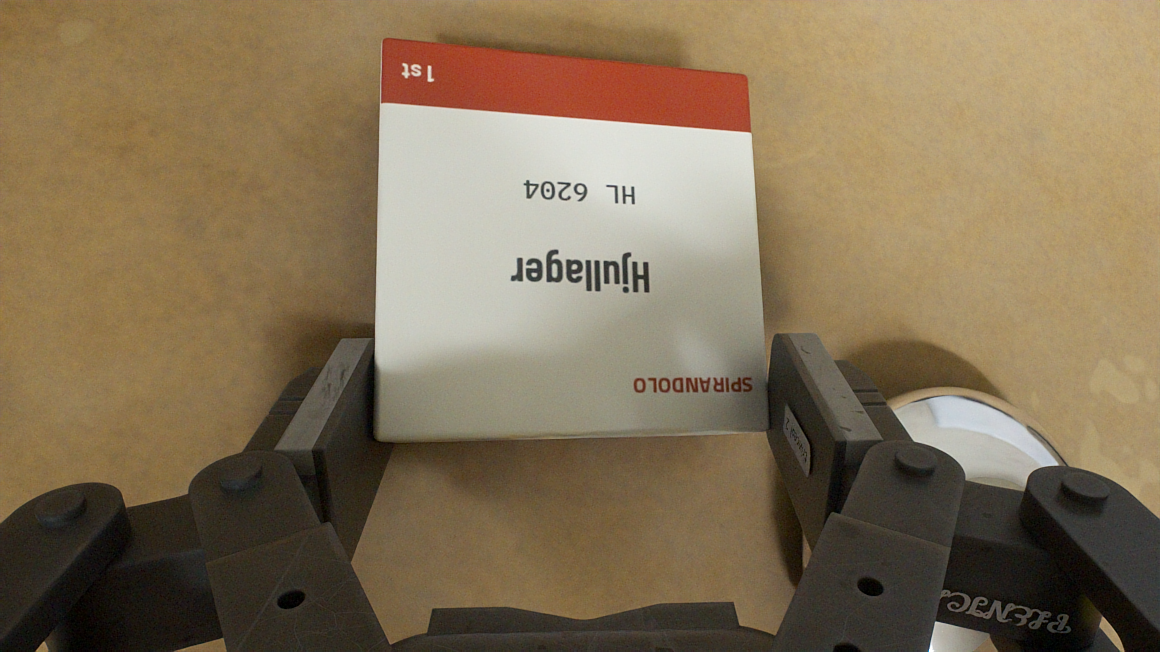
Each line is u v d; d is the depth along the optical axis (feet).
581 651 0.248
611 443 0.545
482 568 0.509
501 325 0.446
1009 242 0.663
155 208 0.497
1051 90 0.704
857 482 0.322
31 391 0.462
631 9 0.609
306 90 0.534
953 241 0.649
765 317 0.593
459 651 0.248
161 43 0.515
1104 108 0.717
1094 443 0.649
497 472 0.522
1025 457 0.532
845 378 0.435
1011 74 0.696
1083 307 0.671
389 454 0.467
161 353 0.483
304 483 0.348
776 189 0.614
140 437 0.472
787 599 0.558
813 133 0.632
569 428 0.446
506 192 0.461
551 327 0.454
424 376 0.431
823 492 0.374
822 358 0.428
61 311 0.473
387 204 0.442
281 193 0.518
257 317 0.501
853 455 0.359
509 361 0.444
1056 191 0.686
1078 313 0.669
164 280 0.491
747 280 0.491
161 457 0.473
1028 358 0.647
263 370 0.496
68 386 0.467
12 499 0.450
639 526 0.540
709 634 0.255
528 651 0.248
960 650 0.493
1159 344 0.685
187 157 0.507
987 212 0.663
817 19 0.652
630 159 0.485
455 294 0.443
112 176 0.494
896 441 0.349
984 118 0.679
